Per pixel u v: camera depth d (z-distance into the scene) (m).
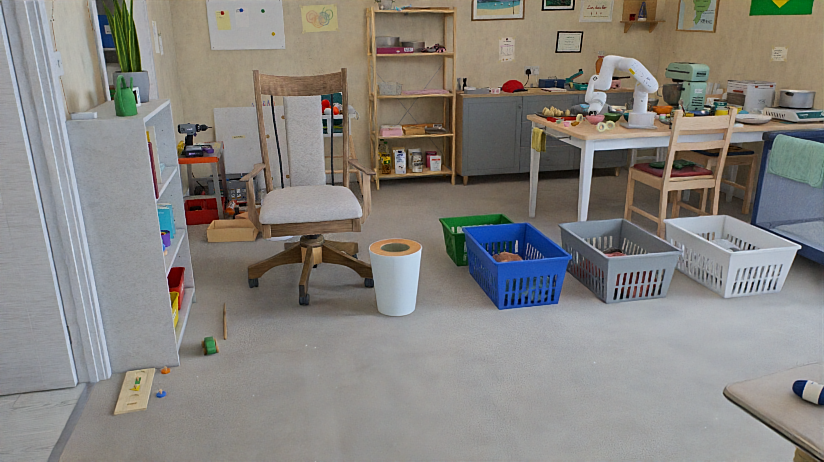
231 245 4.110
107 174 2.364
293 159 3.468
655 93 6.111
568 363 2.657
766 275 3.305
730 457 2.077
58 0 2.350
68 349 2.456
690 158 4.675
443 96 5.644
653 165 4.016
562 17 5.688
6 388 2.444
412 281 3.054
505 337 2.880
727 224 3.723
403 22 5.401
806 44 4.342
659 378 2.539
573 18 5.713
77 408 2.370
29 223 2.276
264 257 3.894
